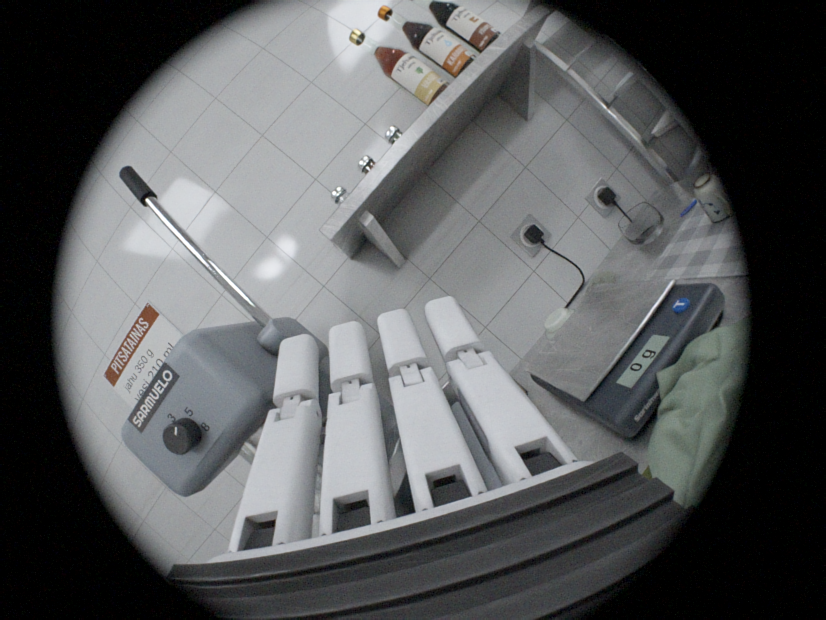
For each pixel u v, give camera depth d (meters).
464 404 0.086
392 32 0.760
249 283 0.796
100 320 0.794
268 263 0.794
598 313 0.517
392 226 0.793
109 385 0.806
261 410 0.351
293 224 0.789
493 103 0.777
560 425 0.496
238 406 0.334
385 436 0.412
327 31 0.756
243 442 0.387
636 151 0.790
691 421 0.283
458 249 0.800
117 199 0.773
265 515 0.061
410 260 0.799
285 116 0.770
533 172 0.790
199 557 0.843
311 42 0.757
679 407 0.300
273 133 0.773
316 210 0.788
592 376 0.421
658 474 0.276
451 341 0.103
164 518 0.834
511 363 0.820
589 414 0.421
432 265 0.801
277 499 0.063
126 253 0.784
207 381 0.332
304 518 0.064
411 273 0.801
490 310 0.810
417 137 0.538
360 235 0.698
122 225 0.779
